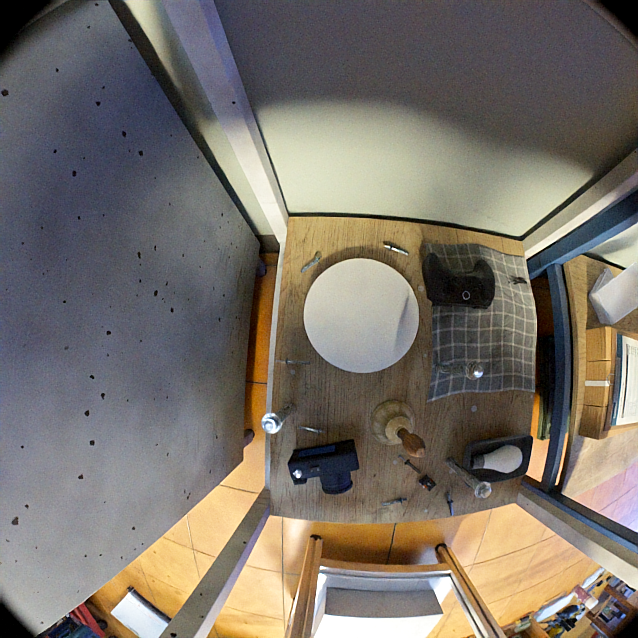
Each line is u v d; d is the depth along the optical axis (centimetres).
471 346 41.6
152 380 23.1
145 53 11.1
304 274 45.5
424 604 32.9
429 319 42.9
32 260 8.4
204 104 21.2
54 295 10.8
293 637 20.2
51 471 8.6
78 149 9.5
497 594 44.9
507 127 20.2
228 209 38.7
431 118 22.8
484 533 52.8
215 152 30.6
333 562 45.2
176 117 19.5
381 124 25.4
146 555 55.7
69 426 11.5
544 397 57.6
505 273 43.2
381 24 11.4
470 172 31.0
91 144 10.5
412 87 18.8
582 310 37.9
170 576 53.9
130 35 7.9
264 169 30.4
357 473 39.5
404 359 42.2
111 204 14.9
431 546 53.6
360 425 40.9
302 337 43.8
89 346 14.5
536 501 30.2
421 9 8.7
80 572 6.6
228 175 36.6
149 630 41.0
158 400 23.9
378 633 28.3
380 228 46.1
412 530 55.3
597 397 30.8
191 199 27.5
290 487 39.7
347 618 30.2
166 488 22.7
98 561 9.1
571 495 31.0
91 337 14.7
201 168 28.0
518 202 34.5
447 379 41.0
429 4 7.9
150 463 20.9
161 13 7.0
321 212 49.0
